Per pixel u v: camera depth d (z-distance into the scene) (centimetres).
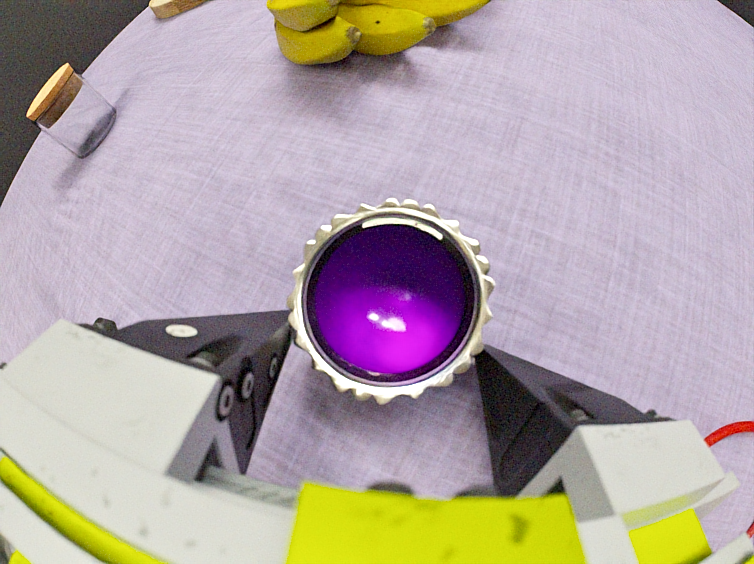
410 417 12.6
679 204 13.1
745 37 16.9
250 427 7.2
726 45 16.5
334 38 14.6
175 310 15.6
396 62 18.4
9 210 25.4
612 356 11.9
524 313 13.1
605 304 12.6
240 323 8.4
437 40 18.7
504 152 15.4
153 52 26.4
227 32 23.8
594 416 5.9
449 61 17.9
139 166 19.7
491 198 14.8
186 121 20.1
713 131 13.9
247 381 6.2
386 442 12.4
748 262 11.3
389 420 12.7
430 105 16.9
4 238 23.7
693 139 14.0
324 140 17.2
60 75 15.0
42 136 29.0
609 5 19.0
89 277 17.7
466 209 14.8
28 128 27.4
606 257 13.1
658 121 14.7
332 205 15.8
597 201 13.9
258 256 15.7
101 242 18.3
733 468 8.4
